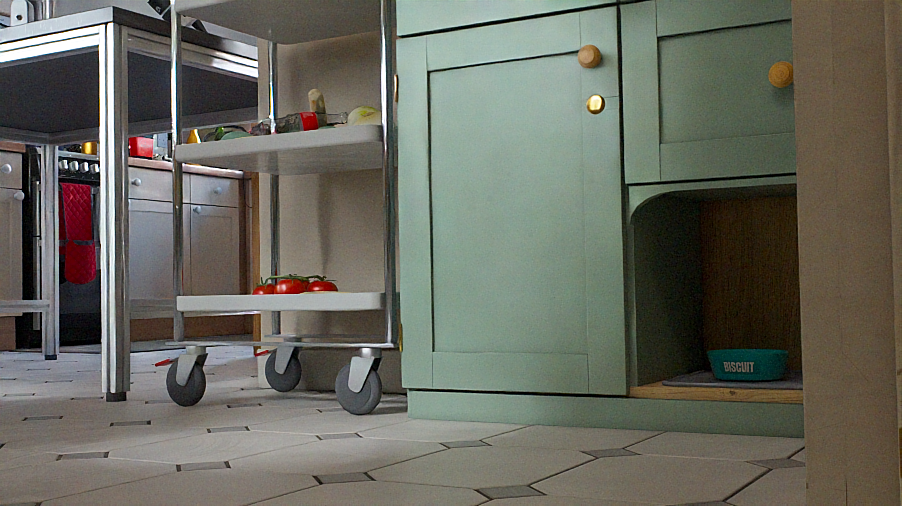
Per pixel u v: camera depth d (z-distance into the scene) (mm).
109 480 1352
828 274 517
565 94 1807
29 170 4818
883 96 372
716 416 1668
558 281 1806
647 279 1806
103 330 2370
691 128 1700
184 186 5642
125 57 2406
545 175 1822
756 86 1651
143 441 1707
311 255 2560
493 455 1496
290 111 2600
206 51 2636
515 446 1580
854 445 374
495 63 1873
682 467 1368
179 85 2251
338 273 2520
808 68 524
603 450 1523
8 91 3151
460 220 1901
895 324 357
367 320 2477
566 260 1799
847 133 377
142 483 1326
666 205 1908
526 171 1839
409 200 1944
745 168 1649
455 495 1211
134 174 5339
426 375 1919
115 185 2367
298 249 2579
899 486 366
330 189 2537
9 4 5041
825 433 516
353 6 2216
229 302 2136
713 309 2069
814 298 520
